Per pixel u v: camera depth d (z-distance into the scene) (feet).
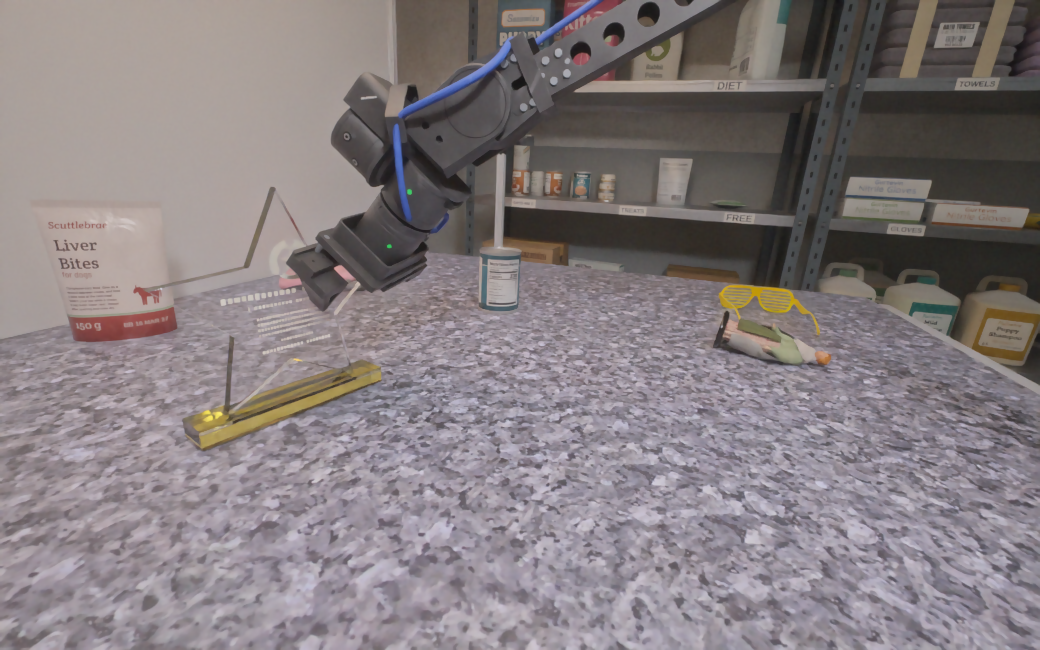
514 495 1.157
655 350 2.225
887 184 4.644
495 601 0.866
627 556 0.986
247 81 2.880
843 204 4.817
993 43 4.172
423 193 1.270
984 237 4.384
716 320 2.785
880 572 0.979
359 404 1.565
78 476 1.143
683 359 2.128
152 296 2.044
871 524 1.121
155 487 1.118
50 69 1.976
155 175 2.439
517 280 2.683
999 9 4.098
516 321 2.560
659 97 5.614
